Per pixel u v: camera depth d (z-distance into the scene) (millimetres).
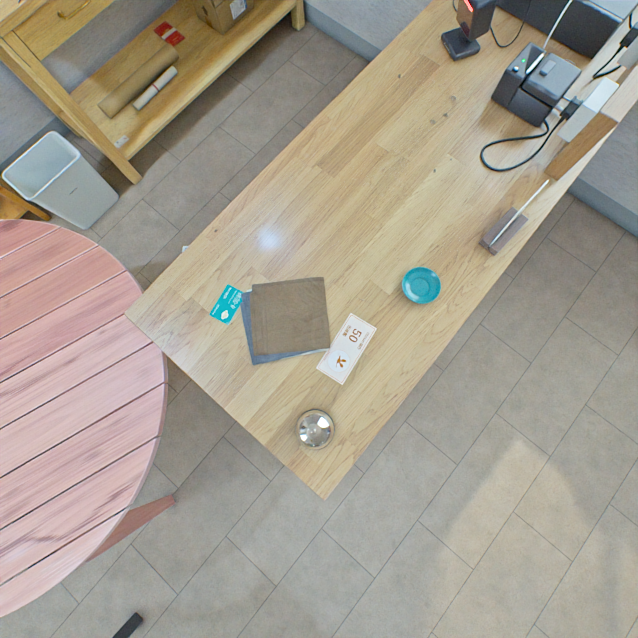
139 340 1009
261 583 1524
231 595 1516
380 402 790
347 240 875
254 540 1561
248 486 1611
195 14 2003
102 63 1952
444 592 1504
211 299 849
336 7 1973
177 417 1683
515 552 1531
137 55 1948
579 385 1680
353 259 864
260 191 910
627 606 1481
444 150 926
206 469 1630
